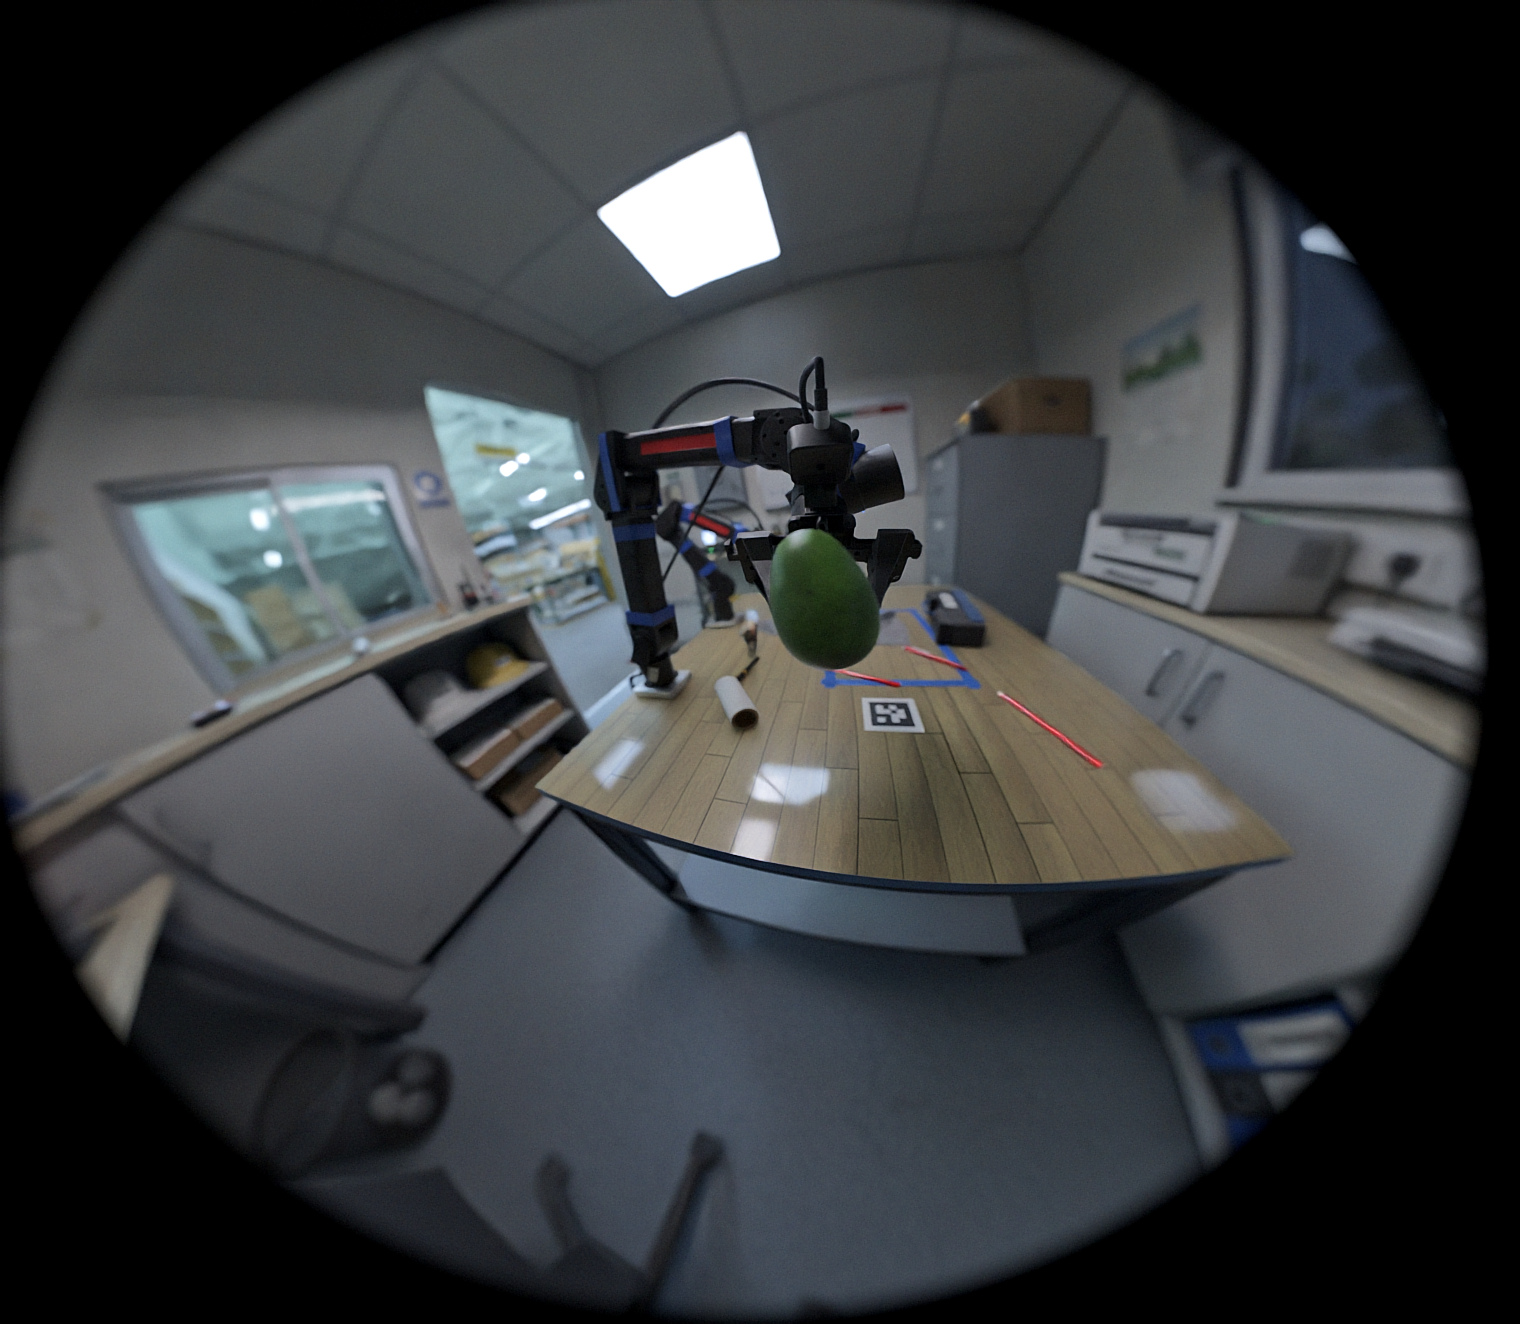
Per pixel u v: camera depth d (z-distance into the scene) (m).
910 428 1.140
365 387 0.479
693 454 0.284
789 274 0.823
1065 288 0.431
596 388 1.469
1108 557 0.452
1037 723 0.280
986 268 0.594
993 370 0.857
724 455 0.272
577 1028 0.338
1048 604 0.955
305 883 0.246
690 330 1.156
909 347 0.934
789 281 0.871
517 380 0.989
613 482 0.324
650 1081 0.251
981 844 0.179
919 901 0.410
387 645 0.525
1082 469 0.672
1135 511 0.558
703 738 0.390
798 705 0.428
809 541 0.150
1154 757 0.175
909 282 0.751
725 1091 0.235
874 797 0.255
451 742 0.883
